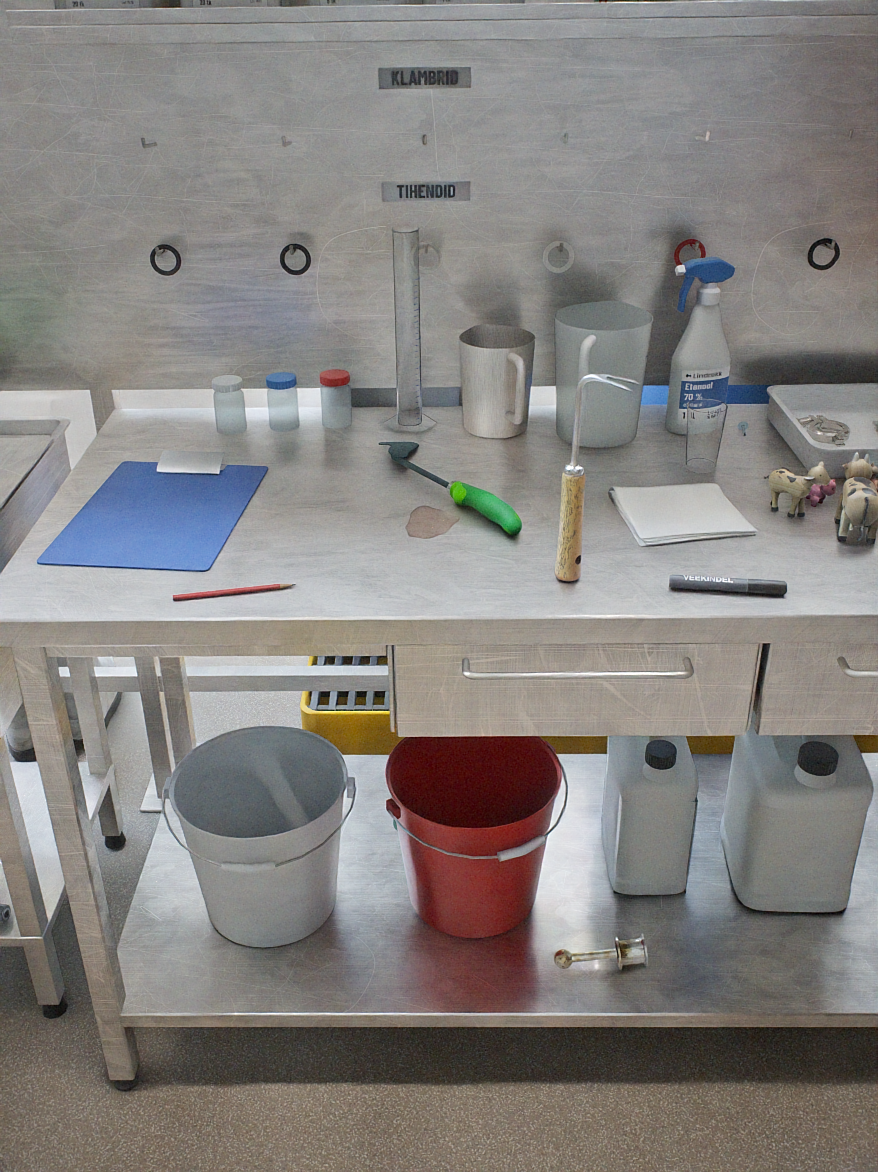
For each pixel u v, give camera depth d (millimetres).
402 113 1769
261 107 1766
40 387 1994
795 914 1912
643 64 1731
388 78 1744
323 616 1364
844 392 1889
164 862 2038
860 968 1811
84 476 1727
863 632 1363
